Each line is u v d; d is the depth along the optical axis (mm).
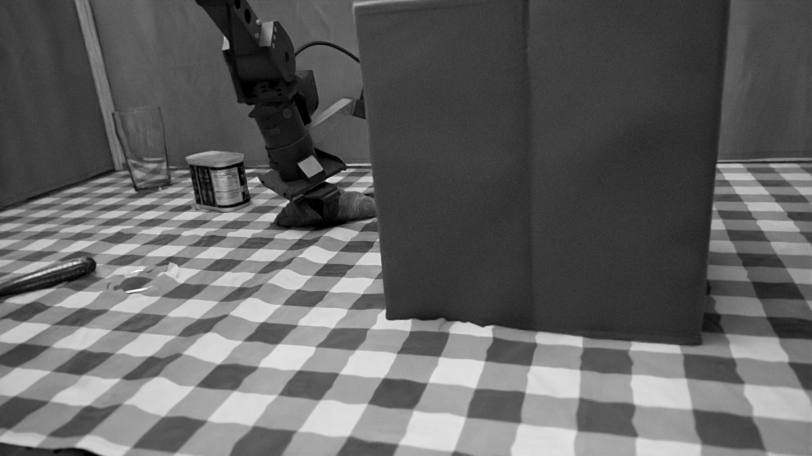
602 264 493
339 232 823
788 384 434
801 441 379
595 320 511
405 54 480
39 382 523
